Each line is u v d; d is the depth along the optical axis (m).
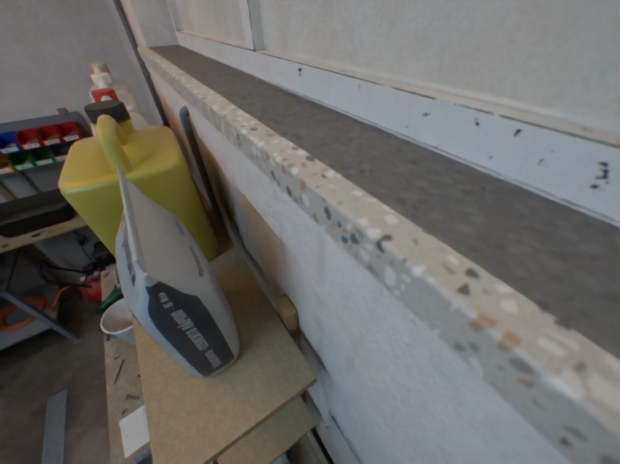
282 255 0.383
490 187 0.160
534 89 0.152
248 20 0.366
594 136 0.130
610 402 0.074
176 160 0.427
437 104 0.187
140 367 0.411
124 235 0.298
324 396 0.550
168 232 0.302
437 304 0.109
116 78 1.792
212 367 0.365
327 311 0.310
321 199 0.159
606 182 0.130
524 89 0.156
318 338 0.398
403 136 0.222
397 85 0.215
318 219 0.174
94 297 2.192
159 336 0.275
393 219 0.138
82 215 0.400
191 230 0.503
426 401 0.196
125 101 0.768
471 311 0.097
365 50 0.241
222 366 0.381
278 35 0.348
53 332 2.233
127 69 1.798
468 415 0.160
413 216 0.139
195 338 0.304
